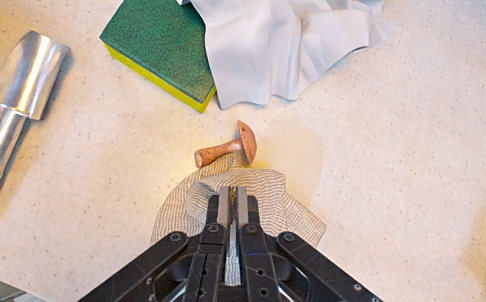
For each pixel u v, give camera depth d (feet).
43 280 0.763
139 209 0.830
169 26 0.821
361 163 0.967
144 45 0.804
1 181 0.785
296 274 0.488
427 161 1.009
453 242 0.976
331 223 0.917
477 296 0.958
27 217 0.781
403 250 0.942
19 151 0.804
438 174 1.008
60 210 0.797
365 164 0.969
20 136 0.810
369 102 1.009
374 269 0.915
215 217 0.534
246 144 0.796
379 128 0.999
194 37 0.826
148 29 0.811
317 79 0.991
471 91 1.088
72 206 0.803
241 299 0.372
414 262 0.941
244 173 0.718
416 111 1.035
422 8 1.114
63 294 0.766
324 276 0.403
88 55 0.877
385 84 1.032
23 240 0.771
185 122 0.892
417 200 0.979
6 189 0.783
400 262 0.933
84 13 0.896
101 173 0.829
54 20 0.877
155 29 0.814
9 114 0.749
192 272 0.382
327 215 0.919
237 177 0.674
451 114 1.057
